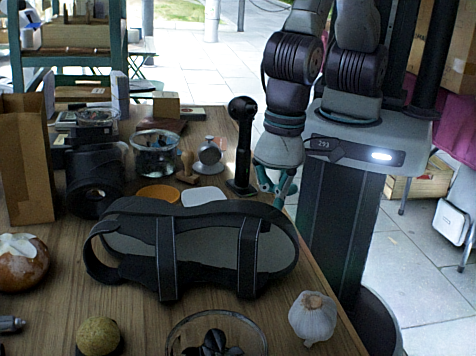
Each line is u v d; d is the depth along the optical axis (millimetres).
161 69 4721
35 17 2586
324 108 935
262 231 550
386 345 1175
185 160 837
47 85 1068
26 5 2598
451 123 1758
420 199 2480
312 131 881
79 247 652
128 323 527
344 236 1169
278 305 578
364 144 844
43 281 577
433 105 959
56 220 710
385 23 935
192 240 611
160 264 516
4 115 610
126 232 555
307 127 886
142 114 1206
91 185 663
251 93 4181
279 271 608
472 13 1631
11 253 536
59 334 499
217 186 863
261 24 8846
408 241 2084
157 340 508
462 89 1741
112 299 561
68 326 512
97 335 461
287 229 571
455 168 2944
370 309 1298
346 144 856
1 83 2739
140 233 556
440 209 2106
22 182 667
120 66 1372
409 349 1474
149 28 4582
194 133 1111
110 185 674
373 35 780
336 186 1120
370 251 1982
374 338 1195
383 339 1194
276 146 598
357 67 830
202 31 7338
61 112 1106
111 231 550
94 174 674
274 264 608
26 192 677
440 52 902
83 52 1348
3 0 2452
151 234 556
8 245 548
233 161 977
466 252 1842
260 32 7831
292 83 573
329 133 863
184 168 924
